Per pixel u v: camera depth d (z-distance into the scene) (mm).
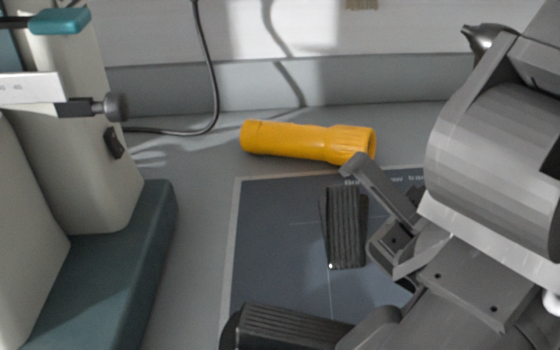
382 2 773
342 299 551
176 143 709
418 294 339
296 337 483
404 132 794
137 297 460
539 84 251
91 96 454
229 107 778
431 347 253
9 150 399
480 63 238
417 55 825
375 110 831
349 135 687
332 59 785
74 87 424
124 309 440
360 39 796
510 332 264
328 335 498
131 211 525
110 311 435
